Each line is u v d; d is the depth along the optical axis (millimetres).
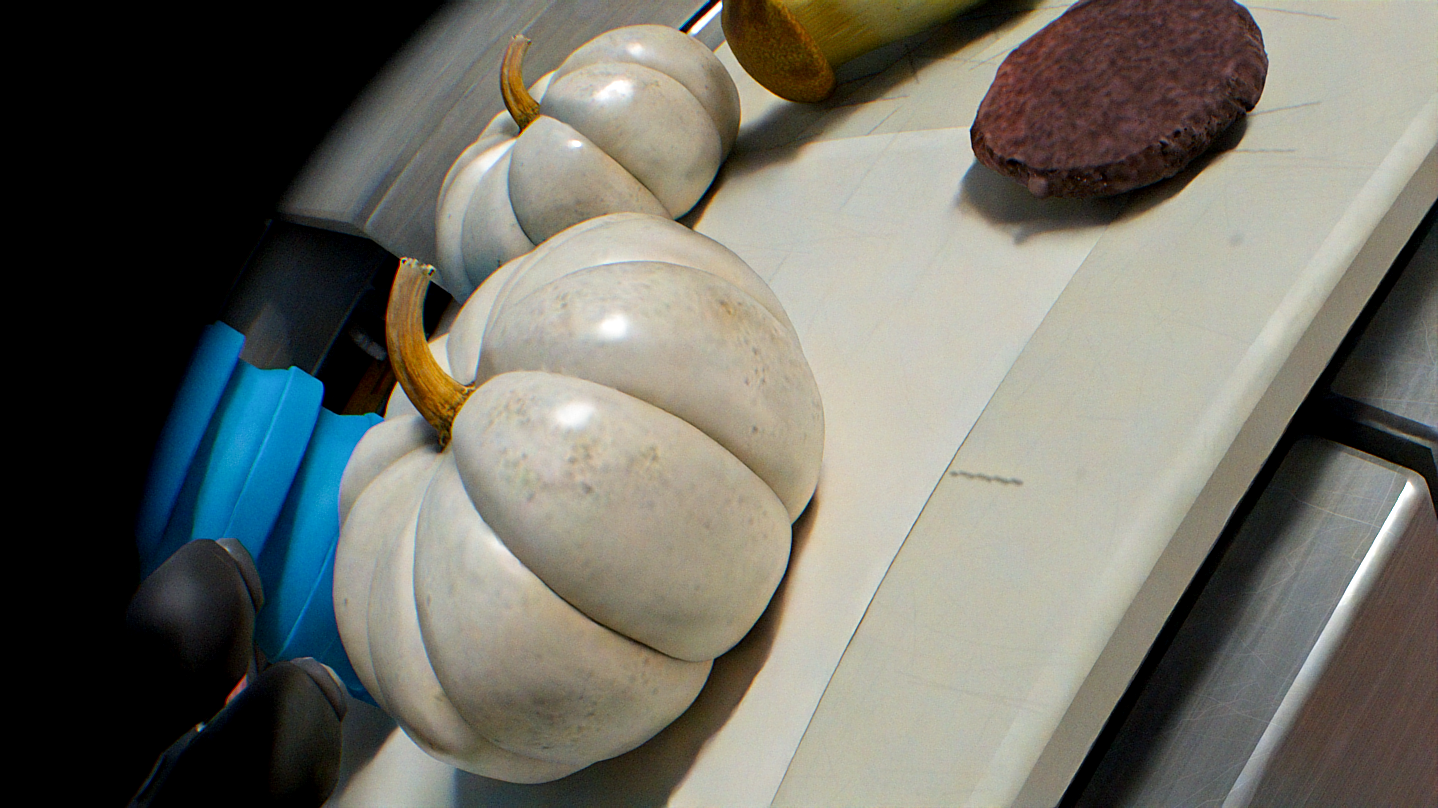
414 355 105
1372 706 275
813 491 155
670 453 117
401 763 211
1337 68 150
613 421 110
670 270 116
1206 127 143
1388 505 236
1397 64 145
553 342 105
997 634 141
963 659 143
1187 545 144
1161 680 246
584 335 107
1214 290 144
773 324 134
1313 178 144
